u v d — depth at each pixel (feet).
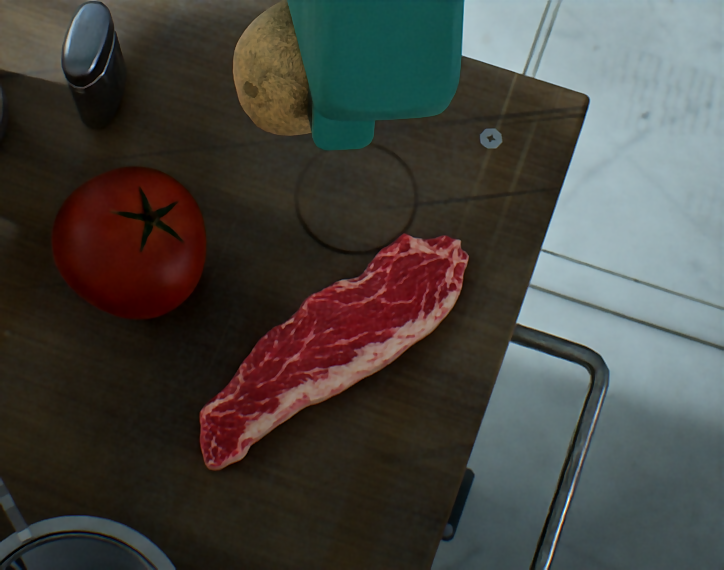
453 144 2.523
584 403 2.506
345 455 2.319
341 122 1.637
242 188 2.495
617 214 5.386
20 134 2.535
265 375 2.335
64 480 2.305
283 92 1.675
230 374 2.371
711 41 5.654
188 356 2.383
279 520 2.279
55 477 2.307
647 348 5.190
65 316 2.409
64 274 2.308
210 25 2.614
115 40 2.454
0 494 2.053
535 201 2.482
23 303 2.418
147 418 2.343
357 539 2.267
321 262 2.443
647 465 5.028
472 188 2.492
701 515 4.959
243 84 1.705
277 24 1.677
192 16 2.621
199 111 2.550
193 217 2.330
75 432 2.335
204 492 2.297
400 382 2.364
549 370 5.162
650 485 5.001
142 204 2.305
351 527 2.275
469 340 2.390
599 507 4.974
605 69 5.611
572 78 5.598
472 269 2.437
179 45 2.599
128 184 2.317
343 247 2.453
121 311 2.295
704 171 5.448
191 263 2.300
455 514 4.956
